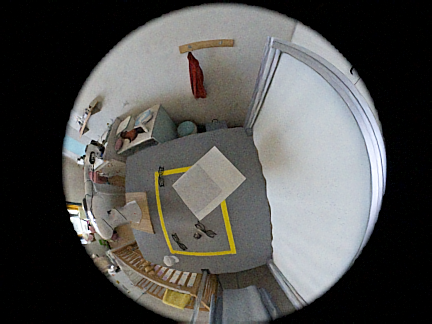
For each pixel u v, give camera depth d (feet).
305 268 0.319
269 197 1.542
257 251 1.349
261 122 1.407
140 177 1.722
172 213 1.559
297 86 0.454
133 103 1.628
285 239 0.973
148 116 1.839
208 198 1.642
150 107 2.176
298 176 0.818
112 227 0.538
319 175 0.518
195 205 1.609
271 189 1.467
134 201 1.509
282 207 1.148
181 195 1.649
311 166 0.610
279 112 0.871
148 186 1.677
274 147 1.187
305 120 0.546
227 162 1.797
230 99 2.825
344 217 0.181
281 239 1.071
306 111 0.498
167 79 1.502
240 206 1.607
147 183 1.692
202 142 1.901
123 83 0.760
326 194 0.415
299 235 0.675
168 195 1.645
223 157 1.820
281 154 1.082
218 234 1.475
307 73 0.269
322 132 0.413
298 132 0.684
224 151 1.851
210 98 2.656
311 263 0.284
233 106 3.196
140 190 1.647
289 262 0.653
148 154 1.859
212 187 1.690
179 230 1.475
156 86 1.554
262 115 1.325
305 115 0.525
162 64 0.988
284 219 1.092
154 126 1.998
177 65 1.201
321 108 0.335
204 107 3.022
